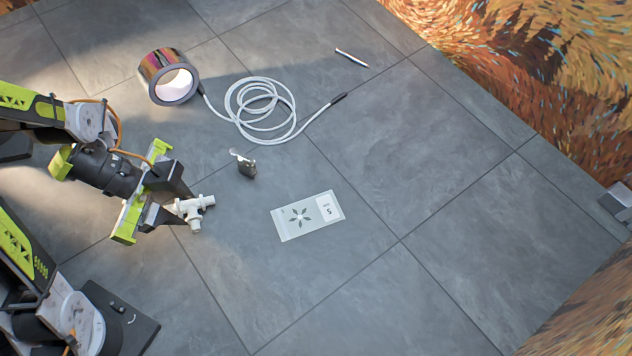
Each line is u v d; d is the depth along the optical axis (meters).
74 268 0.652
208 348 0.598
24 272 0.403
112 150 0.618
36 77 0.842
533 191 0.731
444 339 0.609
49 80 0.838
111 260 0.659
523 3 0.675
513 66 0.757
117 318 0.602
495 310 0.630
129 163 0.600
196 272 0.652
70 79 0.841
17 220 0.397
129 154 0.576
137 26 0.918
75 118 0.520
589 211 0.714
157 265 0.656
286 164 0.750
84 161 0.565
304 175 0.740
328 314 0.624
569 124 0.726
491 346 0.605
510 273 0.658
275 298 0.634
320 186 0.730
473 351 0.601
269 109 0.801
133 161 0.749
